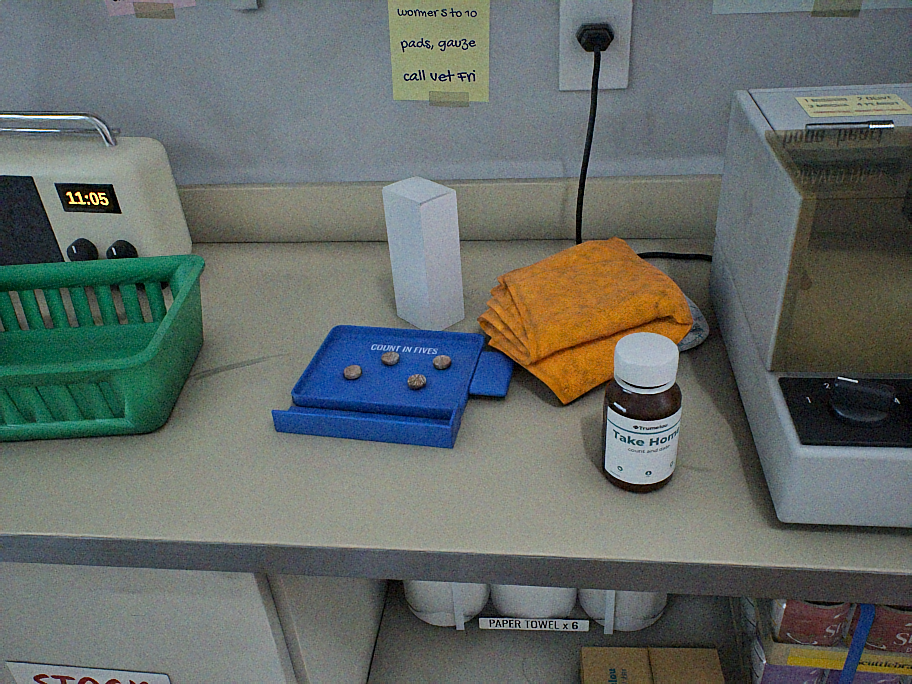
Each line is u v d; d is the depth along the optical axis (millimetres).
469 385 668
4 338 777
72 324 823
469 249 907
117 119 924
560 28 806
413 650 946
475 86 853
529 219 901
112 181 787
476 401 669
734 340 652
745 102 637
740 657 901
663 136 862
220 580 612
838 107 610
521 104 860
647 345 528
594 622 962
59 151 808
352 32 839
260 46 858
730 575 513
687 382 671
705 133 855
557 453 607
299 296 841
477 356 700
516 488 579
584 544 530
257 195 924
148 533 566
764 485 565
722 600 976
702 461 590
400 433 622
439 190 707
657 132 860
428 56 842
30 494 609
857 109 604
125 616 652
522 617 947
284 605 651
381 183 907
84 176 792
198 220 952
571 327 648
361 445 631
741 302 635
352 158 917
